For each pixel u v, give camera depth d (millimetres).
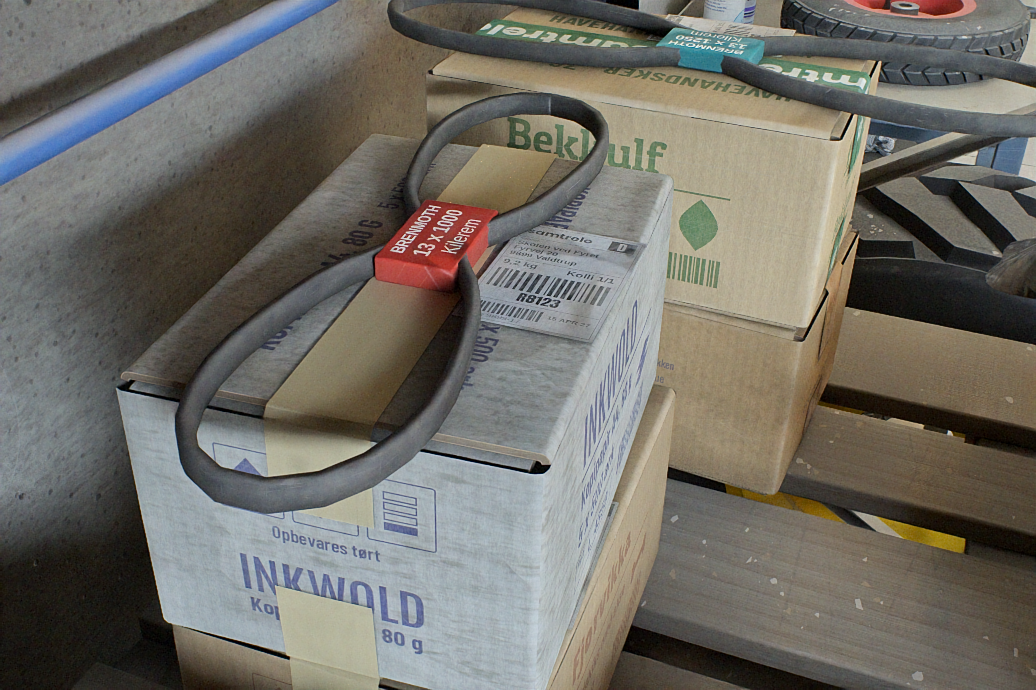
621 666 761
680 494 908
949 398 1023
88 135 597
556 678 569
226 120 837
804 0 1874
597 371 530
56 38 663
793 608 807
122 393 501
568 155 822
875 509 918
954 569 842
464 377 496
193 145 806
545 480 461
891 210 1517
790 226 784
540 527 473
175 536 539
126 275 768
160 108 764
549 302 556
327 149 985
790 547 859
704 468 916
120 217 750
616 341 568
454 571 497
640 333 641
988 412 1006
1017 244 994
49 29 656
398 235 583
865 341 1099
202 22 786
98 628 824
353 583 518
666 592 818
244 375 503
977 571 841
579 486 532
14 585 730
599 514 612
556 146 822
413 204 614
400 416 479
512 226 606
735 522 881
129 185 751
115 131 727
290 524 510
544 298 559
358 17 986
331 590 525
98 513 796
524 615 500
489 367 511
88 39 687
